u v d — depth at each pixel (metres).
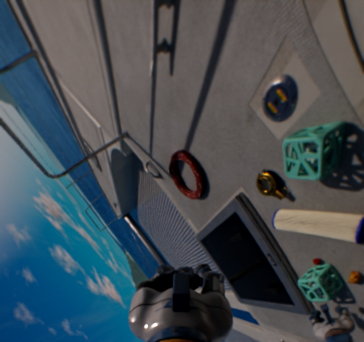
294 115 0.306
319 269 0.519
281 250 0.631
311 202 0.412
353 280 0.394
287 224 0.465
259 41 0.269
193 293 0.164
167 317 0.144
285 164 0.336
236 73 0.333
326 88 0.242
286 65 0.262
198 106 0.496
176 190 1.040
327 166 0.280
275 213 0.497
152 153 0.967
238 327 2.572
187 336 0.125
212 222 0.862
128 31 0.467
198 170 0.717
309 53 0.236
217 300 0.163
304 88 0.262
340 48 0.217
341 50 0.217
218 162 0.612
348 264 0.412
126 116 0.893
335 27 0.214
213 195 0.776
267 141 0.404
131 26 0.448
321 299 0.481
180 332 0.128
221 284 0.205
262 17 0.253
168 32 0.380
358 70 0.215
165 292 0.169
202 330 0.140
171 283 0.208
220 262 1.162
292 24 0.235
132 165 2.106
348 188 0.308
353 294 0.444
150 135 0.849
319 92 0.251
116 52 0.570
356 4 0.202
